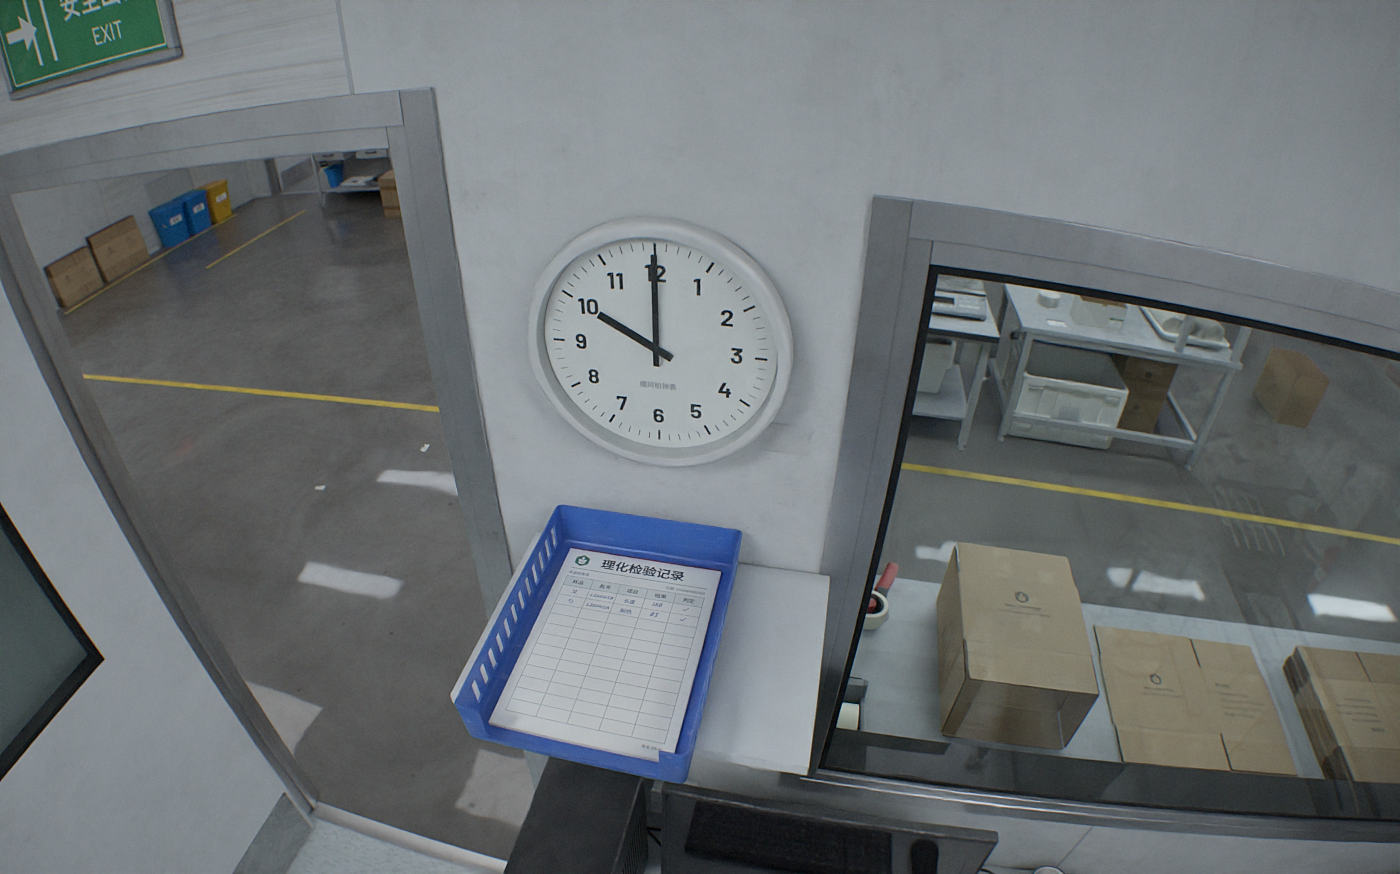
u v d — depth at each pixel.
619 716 0.808
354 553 3.302
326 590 3.116
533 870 1.079
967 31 0.557
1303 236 0.561
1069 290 0.679
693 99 0.659
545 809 1.164
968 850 1.037
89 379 4.896
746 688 0.845
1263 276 0.593
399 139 0.746
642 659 0.870
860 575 0.973
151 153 0.820
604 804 1.171
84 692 1.332
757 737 0.792
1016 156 0.612
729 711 0.820
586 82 0.671
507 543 1.111
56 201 5.968
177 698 1.609
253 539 3.391
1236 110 0.519
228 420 4.280
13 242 1.069
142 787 1.504
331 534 3.409
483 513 1.073
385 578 3.172
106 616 1.381
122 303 6.122
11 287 1.094
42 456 1.183
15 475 1.129
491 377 0.926
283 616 2.993
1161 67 0.521
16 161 0.868
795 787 1.331
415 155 0.752
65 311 6.149
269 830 1.994
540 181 0.749
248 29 0.696
